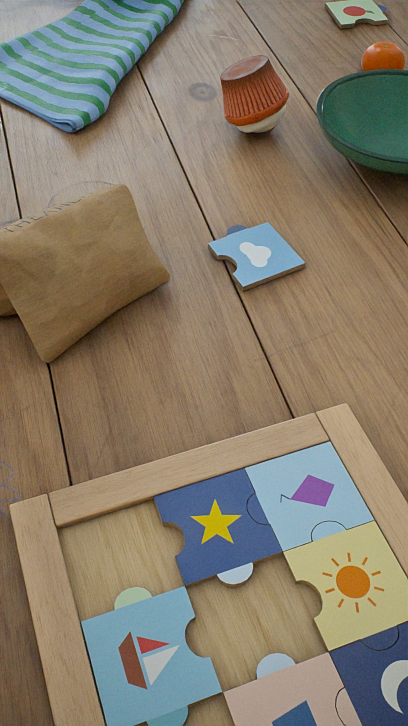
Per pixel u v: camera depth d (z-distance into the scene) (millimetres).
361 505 507
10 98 862
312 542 489
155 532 501
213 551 485
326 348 616
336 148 740
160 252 694
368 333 627
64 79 886
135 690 429
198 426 564
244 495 512
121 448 551
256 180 768
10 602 474
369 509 506
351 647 444
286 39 966
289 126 833
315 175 773
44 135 821
